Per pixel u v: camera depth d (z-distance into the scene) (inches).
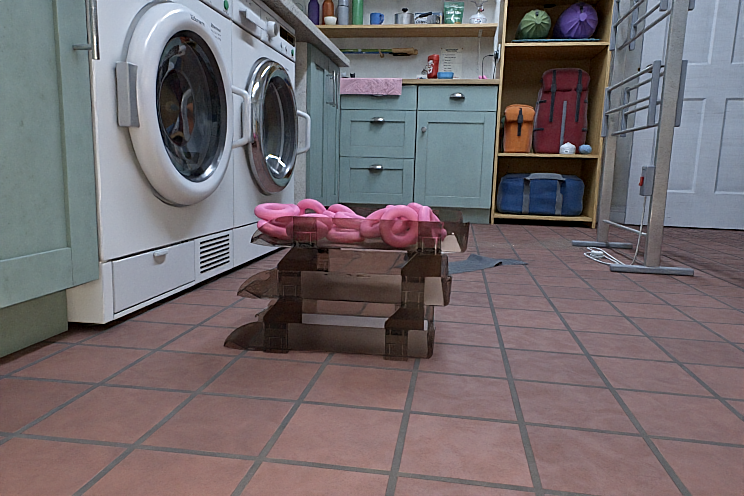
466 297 55.51
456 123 127.78
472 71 145.35
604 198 95.08
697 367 37.43
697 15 129.60
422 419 28.26
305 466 23.58
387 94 127.97
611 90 90.20
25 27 33.14
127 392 30.62
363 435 26.40
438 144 129.03
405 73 147.99
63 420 27.25
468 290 58.76
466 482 22.75
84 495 21.29
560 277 67.67
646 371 36.29
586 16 124.09
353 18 142.69
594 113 132.73
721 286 65.27
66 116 36.29
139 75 41.51
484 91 125.64
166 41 44.40
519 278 66.23
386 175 131.85
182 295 52.93
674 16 67.55
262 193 72.87
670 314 51.36
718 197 133.30
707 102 131.28
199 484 22.11
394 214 36.26
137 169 44.60
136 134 42.28
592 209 129.57
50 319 39.55
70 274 37.35
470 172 128.79
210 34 51.51
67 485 21.92
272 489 21.88
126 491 21.58
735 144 131.13
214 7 55.98
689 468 24.56
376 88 128.08
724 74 129.76
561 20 128.29
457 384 32.98
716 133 131.66
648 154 135.60
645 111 134.54
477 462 24.32
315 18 149.62
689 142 133.29
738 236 120.76
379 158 131.27
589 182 133.87
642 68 133.52
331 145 111.69
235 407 29.04
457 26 134.72
